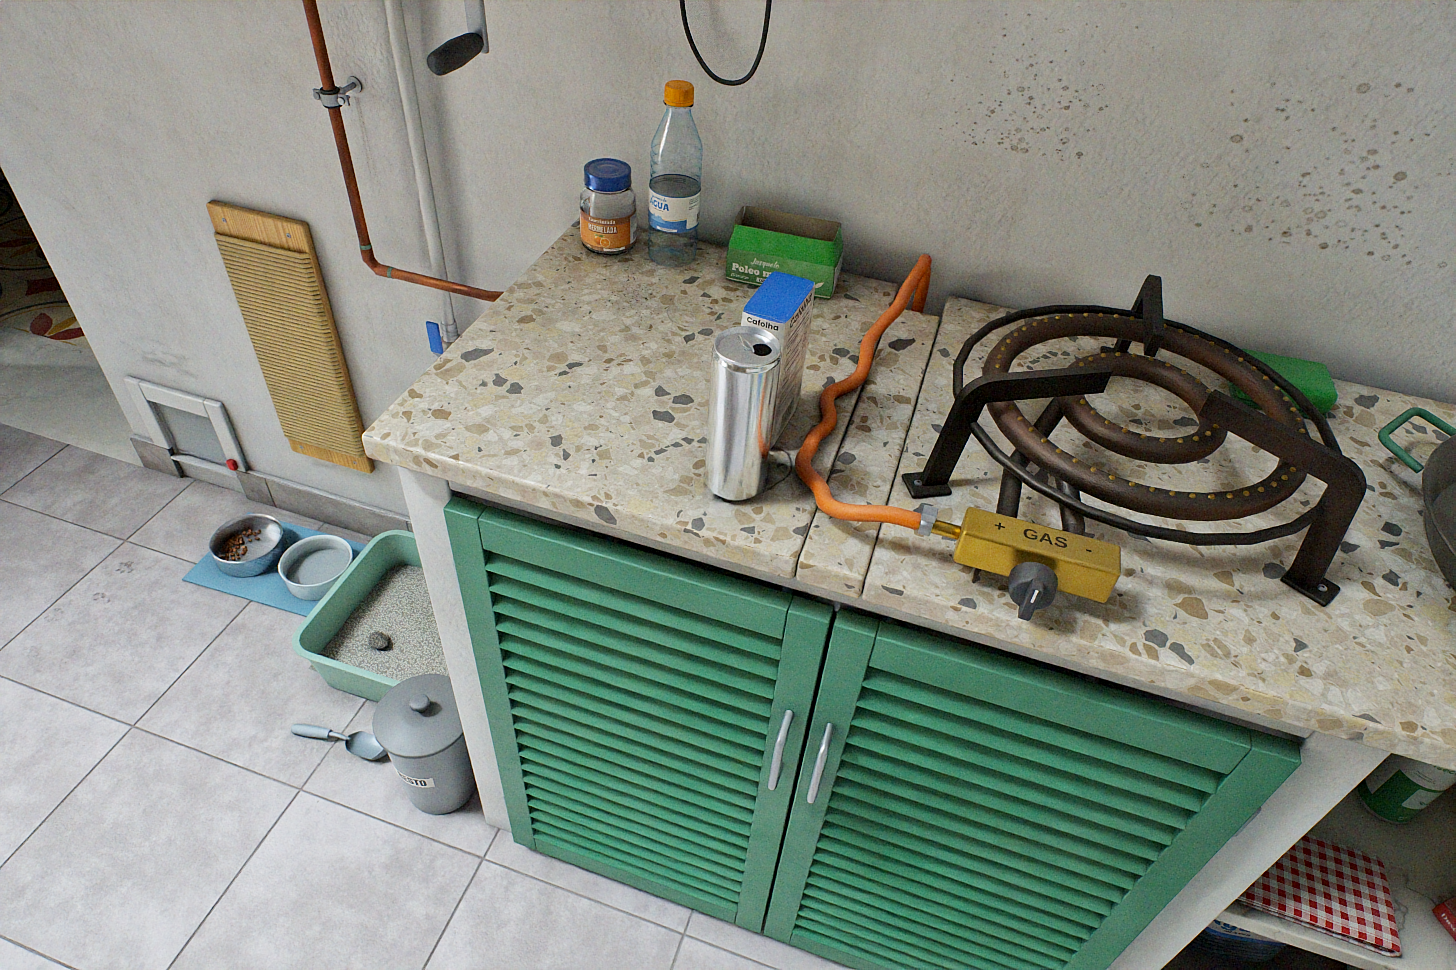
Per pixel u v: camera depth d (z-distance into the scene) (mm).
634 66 1085
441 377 946
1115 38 908
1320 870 1021
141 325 1713
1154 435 943
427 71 1178
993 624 760
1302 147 917
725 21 1019
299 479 1872
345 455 1738
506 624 1028
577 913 1372
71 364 2259
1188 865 900
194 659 1661
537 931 1350
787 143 1085
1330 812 1097
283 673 1650
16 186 1576
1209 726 781
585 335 1017
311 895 1369
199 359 1722
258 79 1271
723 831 1181
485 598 1000
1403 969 968
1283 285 1007
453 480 871
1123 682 797
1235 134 928
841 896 1195
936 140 1028
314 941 1323
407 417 896
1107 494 751
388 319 1491
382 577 1767
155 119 1378
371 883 1387
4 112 1471
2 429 2080
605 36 1073
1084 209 1024
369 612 1702
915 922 1175
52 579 1775
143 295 1654
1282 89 891
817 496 810
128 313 1702
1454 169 887
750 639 903
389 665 1618
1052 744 865
